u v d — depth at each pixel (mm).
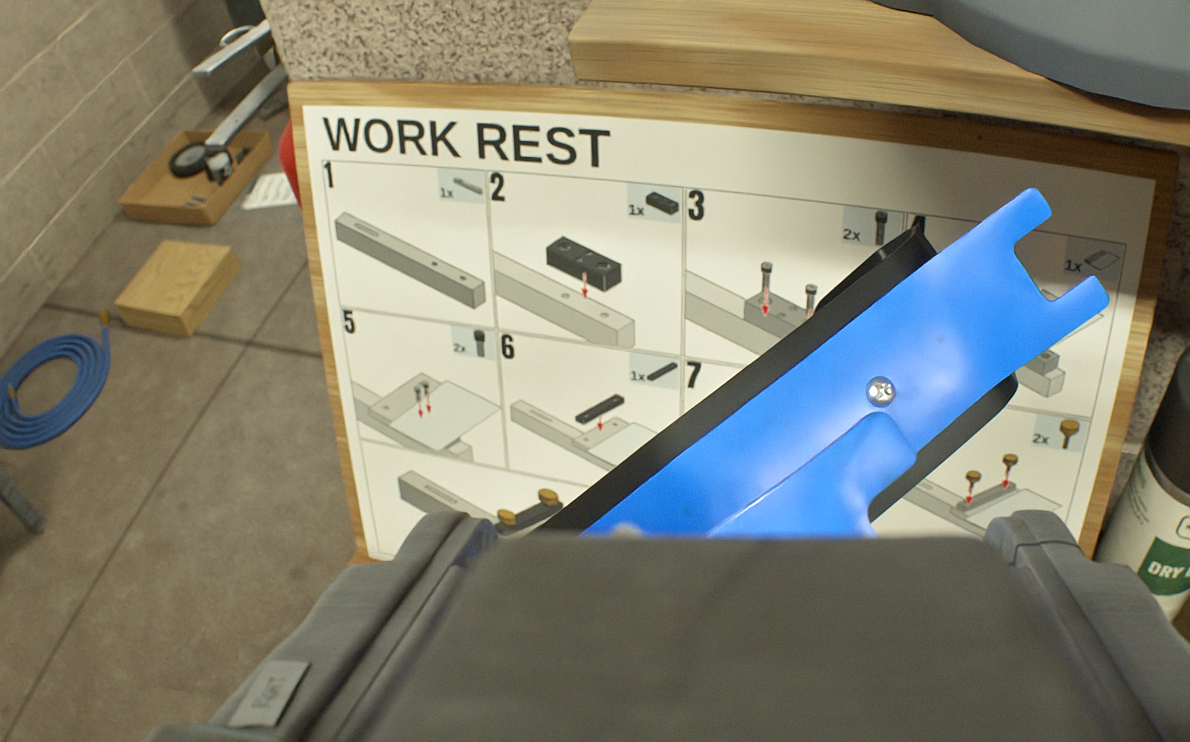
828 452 123
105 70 2531
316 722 93
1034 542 126
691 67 247
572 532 218
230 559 1787
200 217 2517
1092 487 433
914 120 398
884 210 419
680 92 439
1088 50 196
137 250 2536
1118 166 370
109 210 2654
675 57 247
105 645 1688
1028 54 209
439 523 144
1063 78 208
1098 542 566
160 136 2799
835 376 234
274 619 1682
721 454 231
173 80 2804
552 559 54
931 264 236
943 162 400
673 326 483
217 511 1871
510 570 53
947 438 236
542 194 479
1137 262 383
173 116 2836
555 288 499
